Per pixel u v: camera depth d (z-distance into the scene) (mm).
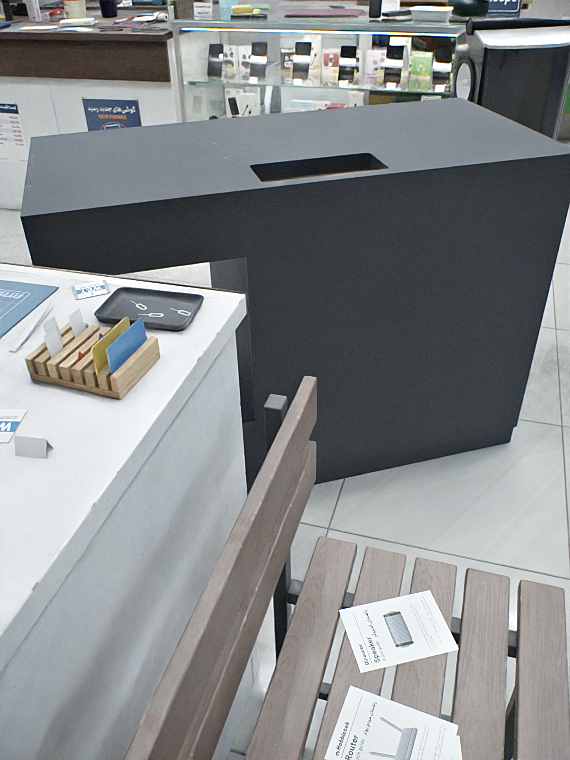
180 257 1346
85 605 625
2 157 3460
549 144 1514
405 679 908
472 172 1417
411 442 1841
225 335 870
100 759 708
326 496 1814
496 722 856
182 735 590
